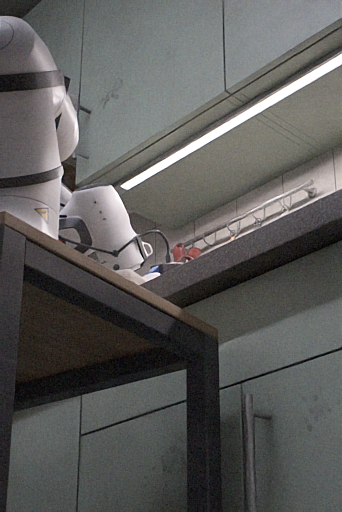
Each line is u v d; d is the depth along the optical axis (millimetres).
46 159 1139
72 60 2249
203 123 1862
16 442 1495
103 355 1184
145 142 1922
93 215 1679
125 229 1703
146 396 1284
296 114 1843
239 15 1797
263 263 1160
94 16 2229
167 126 1872
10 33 1103
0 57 1097
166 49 1954
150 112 1932
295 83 1726
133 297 1005
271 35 1707
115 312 975
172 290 1242
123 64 2067
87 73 2176
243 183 2090
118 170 2020
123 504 1256
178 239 2273
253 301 1179
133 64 2035
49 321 1070
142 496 1232
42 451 1433
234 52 1776
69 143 1275
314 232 1085
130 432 1288
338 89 1770
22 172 1111
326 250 1110
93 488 1314
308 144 1947
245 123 1867
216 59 1812
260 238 1142
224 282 1210
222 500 1122
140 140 1930
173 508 1181
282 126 1881
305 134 1913
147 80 1975
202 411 1084
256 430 1113
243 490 1102
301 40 1640
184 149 1925
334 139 1933
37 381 1261
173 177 2055
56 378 1242
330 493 1006
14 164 1112
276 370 1121
